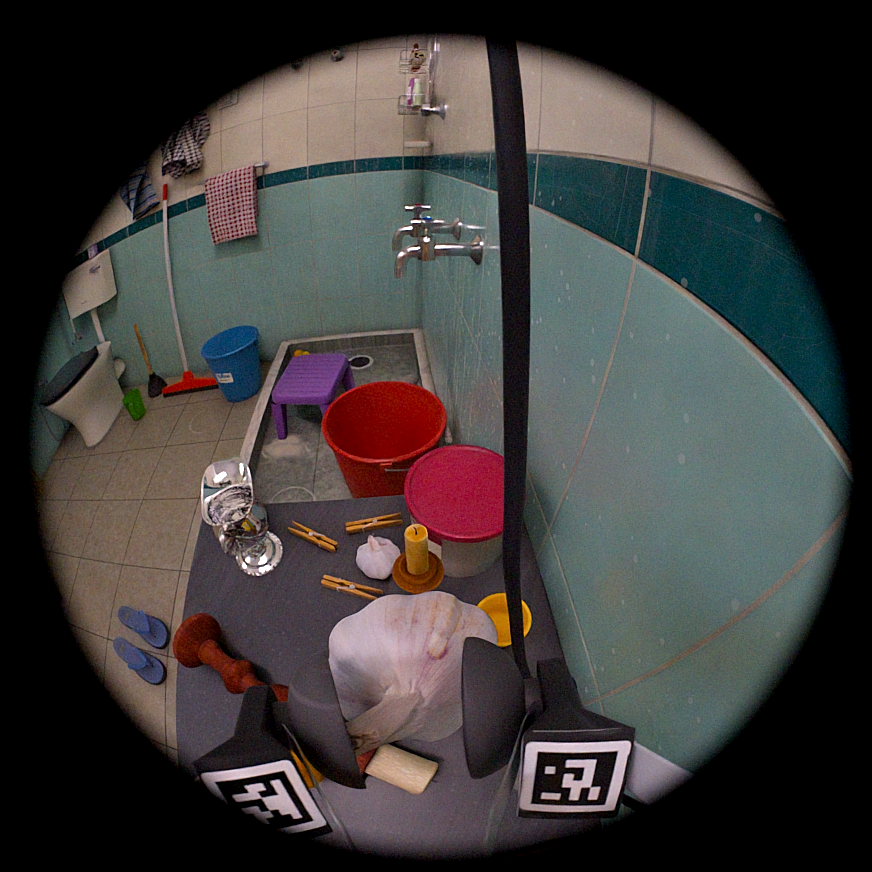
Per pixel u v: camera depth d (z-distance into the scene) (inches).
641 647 8.59
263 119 36.49
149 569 35.85
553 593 15.65
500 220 2.93
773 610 4.12
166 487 45.86
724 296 5.23
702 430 6.60
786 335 3.86
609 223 8.62
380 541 16.54
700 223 5.20
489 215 19.89
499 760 2.29
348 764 2.08
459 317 32.89
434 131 35.32
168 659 28.04
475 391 29.18
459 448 17.51
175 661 28.14
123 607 30.42
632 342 8.92
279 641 14.08
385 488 36.97
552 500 15.62
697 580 6.64
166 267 47.88
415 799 9.30
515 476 4.65
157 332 59.36
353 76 34.13
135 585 33.69
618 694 9.37
